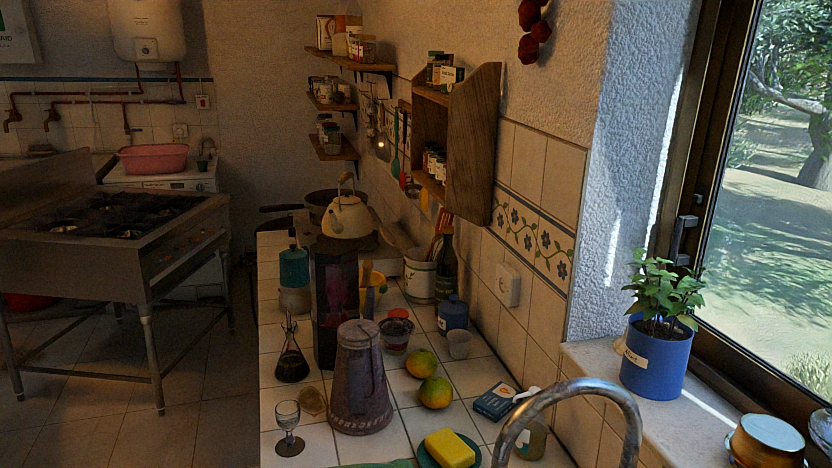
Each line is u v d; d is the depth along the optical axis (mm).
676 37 983
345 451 1159
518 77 1278
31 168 2696
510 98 1326
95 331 3321
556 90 1120
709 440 890
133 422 2586
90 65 3526
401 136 2339
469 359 1481
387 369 1432
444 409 1288
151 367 2522
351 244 1375
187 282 3578
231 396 2769
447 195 1409
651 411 952
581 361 1087
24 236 2394
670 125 1043
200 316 3501
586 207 1058
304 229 2121
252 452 2414
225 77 3747
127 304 2414
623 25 947
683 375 978
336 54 2780
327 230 1894
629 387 1003
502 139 1359
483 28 1450
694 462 845
